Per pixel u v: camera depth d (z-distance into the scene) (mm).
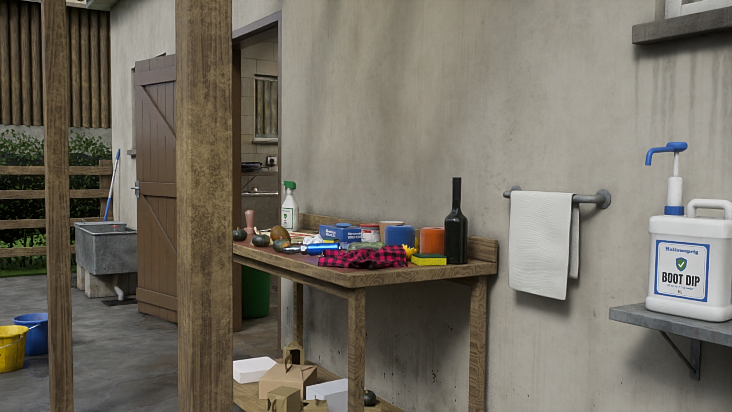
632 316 1675
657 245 1670
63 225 3085
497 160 2407
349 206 3277
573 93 2114
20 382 3800
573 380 2145
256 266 2785
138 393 3637
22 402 3482
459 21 2560
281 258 2480
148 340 4735
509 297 2375
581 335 2113
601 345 2051
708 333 1511
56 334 3098
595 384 2073
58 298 3093
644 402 1930
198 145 1349
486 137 2452
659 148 1628
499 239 2410
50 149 3038
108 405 3451
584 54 2075
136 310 5704
